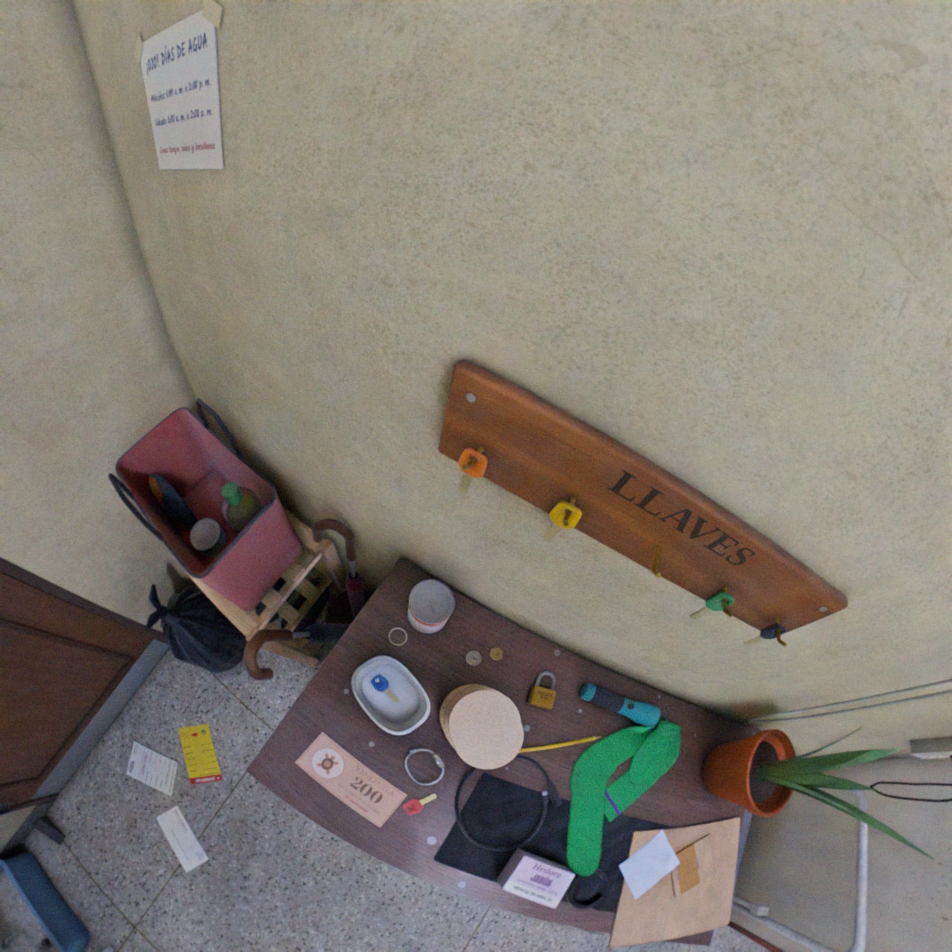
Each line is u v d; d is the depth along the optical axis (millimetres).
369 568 769
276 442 549
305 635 580
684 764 414
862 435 126
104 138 201
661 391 191
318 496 611
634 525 257
